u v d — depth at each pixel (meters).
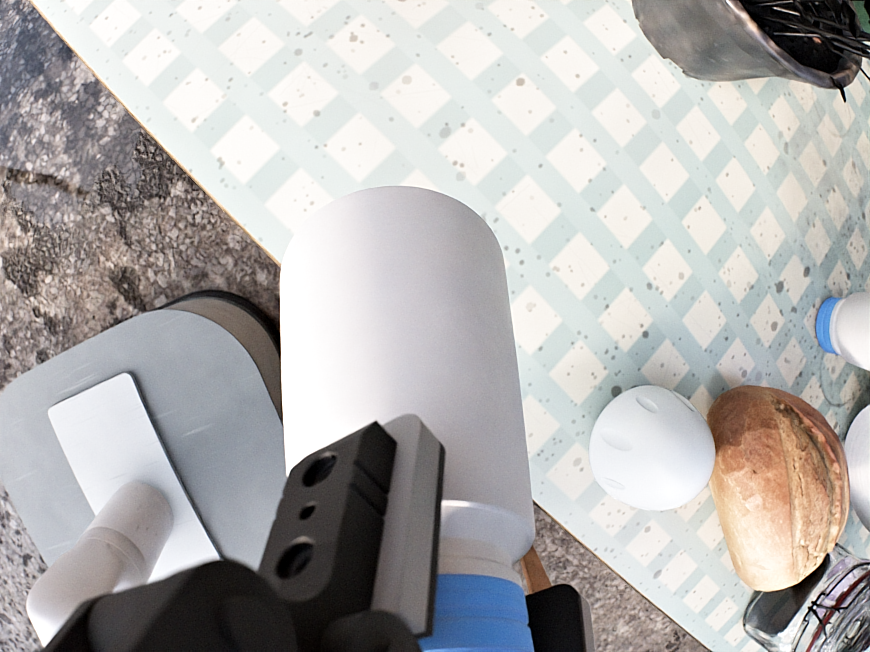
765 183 0.307
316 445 0.103
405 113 0.261
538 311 0.287
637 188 0.289
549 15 0.268
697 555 0.331
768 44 0.186
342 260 0.127
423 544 0.070
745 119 0.299
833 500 0.259
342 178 0.260
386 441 0.083
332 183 0.259
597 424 0.278
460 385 0.108
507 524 0.099
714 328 0.310
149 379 0.646
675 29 0.246
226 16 0.236
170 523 0.643
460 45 0.261
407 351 0.110
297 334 0.124
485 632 0.082
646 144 0.287
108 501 0.592
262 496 0.693
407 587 0.062
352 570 0.062
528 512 0.104
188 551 0.672
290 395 0.118
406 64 0.258
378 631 0.052
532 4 0.265
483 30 0.262
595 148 0.282
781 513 0.251
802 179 0.313
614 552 0.316
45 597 0.348
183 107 0.239
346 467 0.074
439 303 0.119
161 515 0.620
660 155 0.290
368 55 0.254
